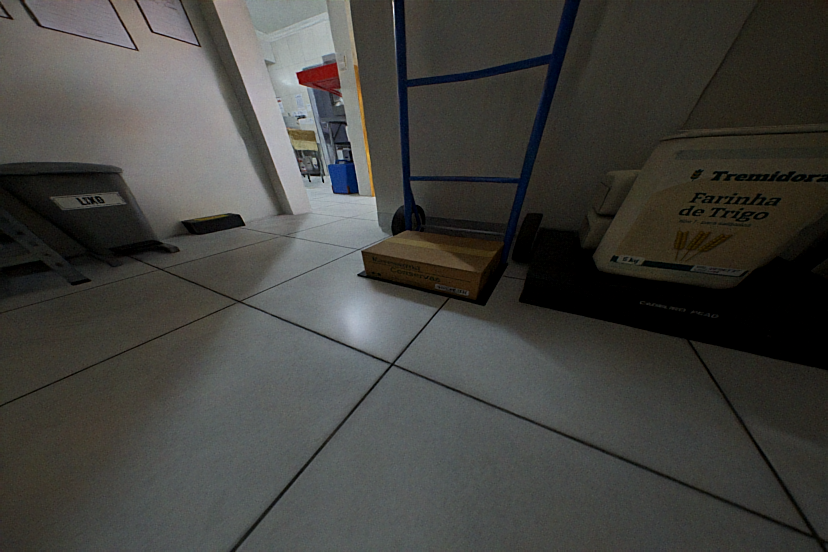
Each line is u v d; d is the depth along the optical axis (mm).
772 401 328
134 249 803
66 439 296
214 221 1165
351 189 2445
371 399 340
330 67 1792
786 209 321
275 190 1460
